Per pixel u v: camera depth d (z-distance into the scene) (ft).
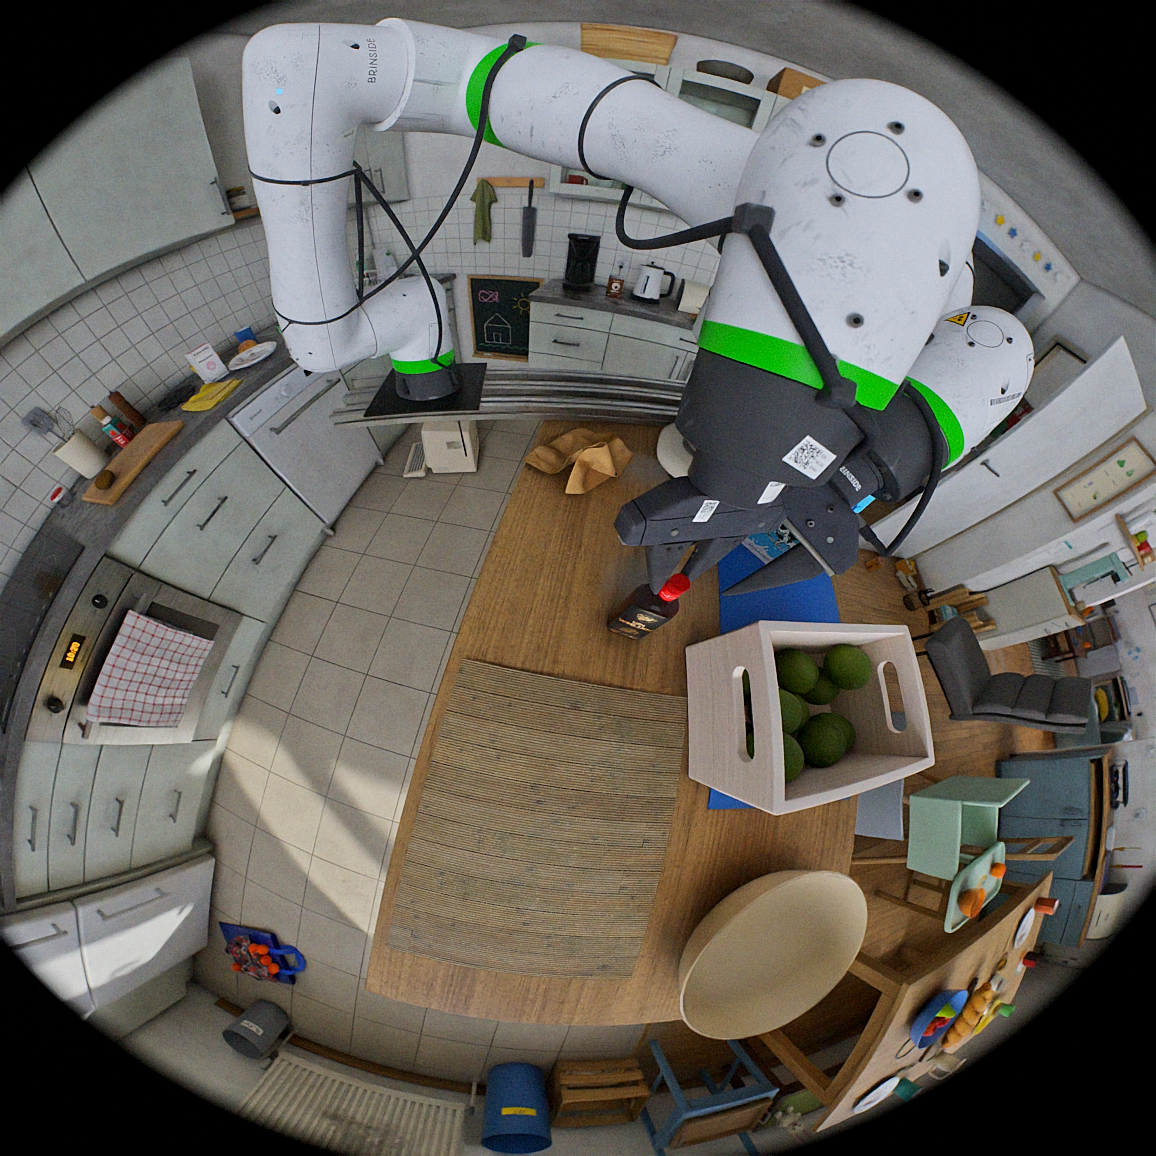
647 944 0.682
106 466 1.571
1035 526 2.740
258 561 3.098
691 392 0.452
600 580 1.489
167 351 1.964
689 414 0.468
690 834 0.945
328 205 0.474
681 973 0.498
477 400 1.909
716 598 1.501
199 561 2.352
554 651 1.298
